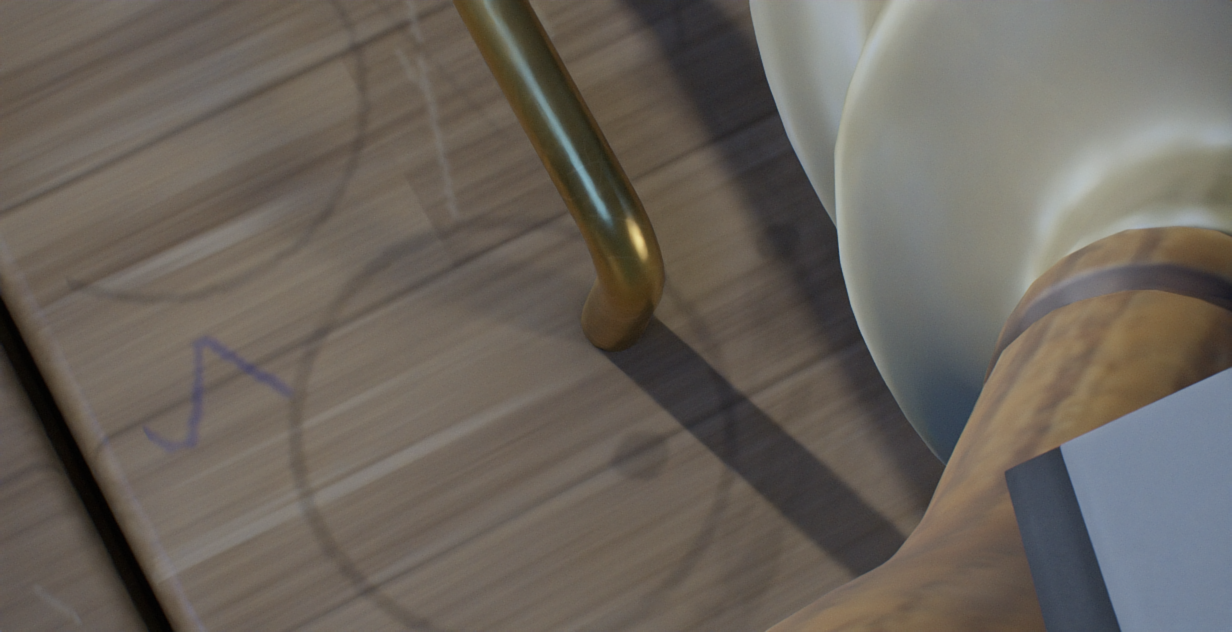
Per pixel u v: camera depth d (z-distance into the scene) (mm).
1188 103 143
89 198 545
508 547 538
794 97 207
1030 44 148
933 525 112
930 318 157
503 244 553
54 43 552
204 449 536
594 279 553
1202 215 135
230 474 535
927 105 153
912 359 159
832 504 547
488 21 520
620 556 540
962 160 151
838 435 551
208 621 528
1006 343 134
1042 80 148
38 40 552
